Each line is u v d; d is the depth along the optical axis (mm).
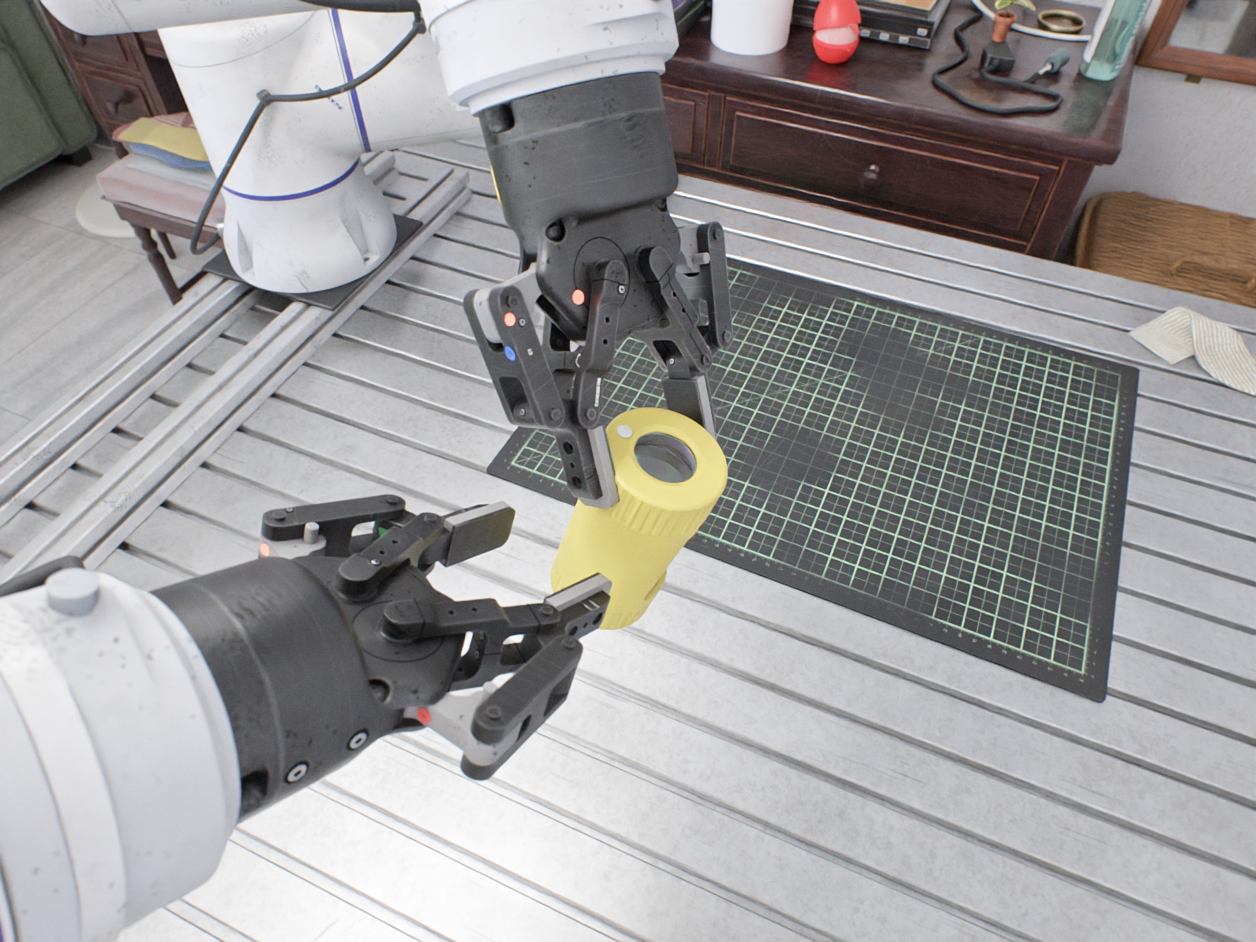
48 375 2078
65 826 187
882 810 650
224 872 620
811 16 1338
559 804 652
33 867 182
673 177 341
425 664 284
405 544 328
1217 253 1414
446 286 1067
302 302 981
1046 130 1149
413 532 345
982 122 1172
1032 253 1292
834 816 647
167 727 207
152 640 215
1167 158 1550
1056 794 661
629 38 302
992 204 1258
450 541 363
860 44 1320
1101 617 757
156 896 213
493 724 268
